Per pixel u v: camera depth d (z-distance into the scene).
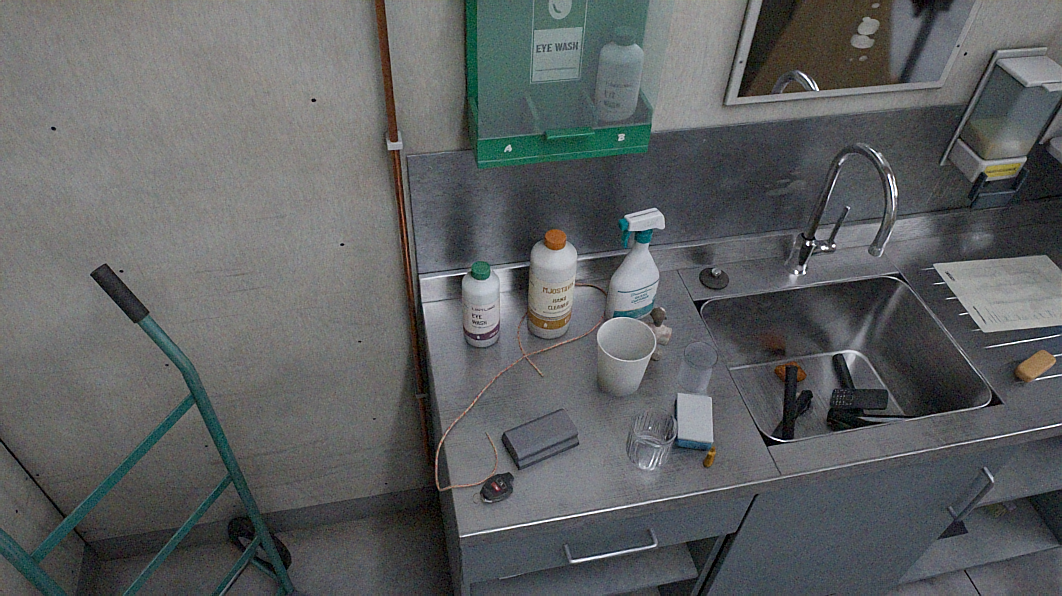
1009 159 1.512
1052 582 2.106
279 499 2.027
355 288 1.535
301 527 2.158
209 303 1.483
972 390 1.497
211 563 2.085
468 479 1.285
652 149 1.431
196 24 1.096
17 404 1.570
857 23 1.309
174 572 2.063
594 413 1.388
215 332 1.541
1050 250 1.750
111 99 1.149
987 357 1.510
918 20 1.331
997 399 1.444
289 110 1.225
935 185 1.668
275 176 1.308
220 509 2.003
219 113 1.203
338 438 1.886
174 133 1.211
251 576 2.062
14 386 1.532
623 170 1.453
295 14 1.116
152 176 1.257
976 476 1.511
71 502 1.849
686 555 1.675
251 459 1.874
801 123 1.461
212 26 1.103
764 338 1.734
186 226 1.343
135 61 1.115
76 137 1.180
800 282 1.649
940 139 1.569
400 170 1.310
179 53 1.121
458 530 1.219
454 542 1.430
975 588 2.096
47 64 1.090
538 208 1.477
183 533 1.497
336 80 1.205
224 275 1.440
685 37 1.279
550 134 1.210
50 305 1.404
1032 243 1.766
